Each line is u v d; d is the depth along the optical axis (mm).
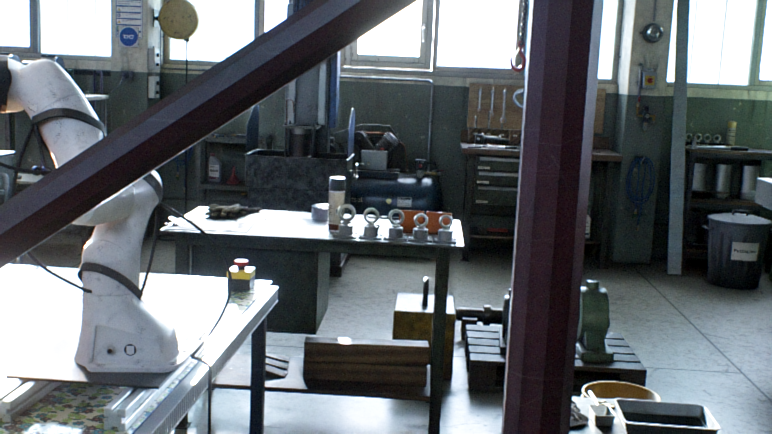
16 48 7720
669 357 4878
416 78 7469
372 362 3690
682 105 7056
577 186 477
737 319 5736
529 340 490
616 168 7357
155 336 1792
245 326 2313
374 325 5232
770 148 7465
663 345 5095
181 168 7740
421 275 6570
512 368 501
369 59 7566
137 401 1655
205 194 7748
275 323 3621
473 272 6748
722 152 7068
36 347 2042
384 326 5221
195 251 3591
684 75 7072
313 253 3568
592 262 7316
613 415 3067
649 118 7060
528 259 485
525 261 487
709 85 7488
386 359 3689
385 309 5593
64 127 1756
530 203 482
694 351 5008
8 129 7030
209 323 2291
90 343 1775
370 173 7202
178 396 1792
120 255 1778
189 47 7674
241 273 2634
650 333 5326
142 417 1671
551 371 491
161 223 7824
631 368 4193
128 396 1677
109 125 7713
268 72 478
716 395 4314
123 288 1790
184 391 1821
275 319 3618
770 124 7435
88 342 1780
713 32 7440
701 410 3165
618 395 3649
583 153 476
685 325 5538
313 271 3579
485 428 3784
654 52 7051
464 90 7516
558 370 492
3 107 1785
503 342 4384
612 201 7447
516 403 499
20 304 2383
